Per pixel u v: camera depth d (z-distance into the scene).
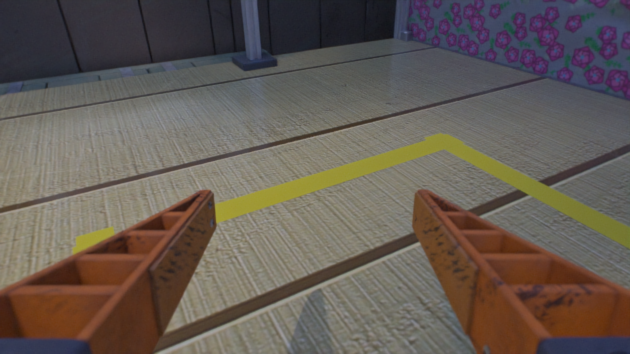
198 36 1.268
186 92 0.558
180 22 1.225
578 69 0.553
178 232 0.111
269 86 0.577
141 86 0.584
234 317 0.224
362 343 0.209
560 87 0.558
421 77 0.605
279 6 1.352
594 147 0.399
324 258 0.265
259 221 0.301
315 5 1.412
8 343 0.066
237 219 0.303
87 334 0.068
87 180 0.355
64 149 0.409
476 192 0.331
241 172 0.364
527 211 0.307
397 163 0.375
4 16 1.019
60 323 0.083
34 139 0.431
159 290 0.095
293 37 1.426
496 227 0.113
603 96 0.525
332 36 1.500
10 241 0.284
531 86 0.563
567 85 0.565
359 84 0.580
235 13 1.292
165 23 1.206
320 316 0.224
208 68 0.662
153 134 0.438
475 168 0.366
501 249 0.110
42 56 1.095
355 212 0.309
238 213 0.309
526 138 0.418
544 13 0.574
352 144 0.411
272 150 0.402
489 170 0.362
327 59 0.702
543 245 0.273
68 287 0.083
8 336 0.082
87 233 0.291
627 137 0.418
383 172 0.361
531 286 0.083
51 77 1.110
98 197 0.331
